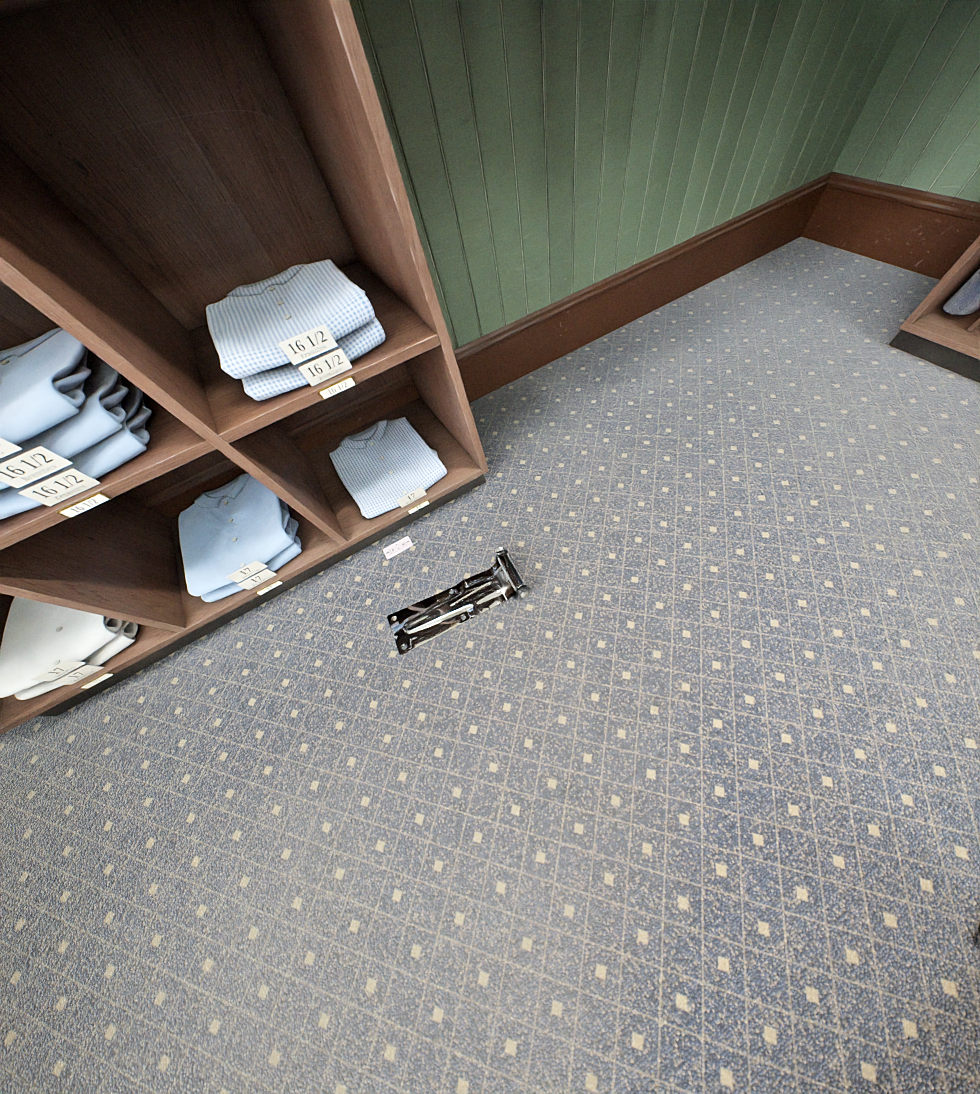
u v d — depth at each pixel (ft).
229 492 2.861
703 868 1.780
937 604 2.227
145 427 1.758
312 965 1.790
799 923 1.650
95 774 2.377
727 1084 1.459
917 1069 1.419
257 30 1.576
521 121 2.284
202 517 2.727
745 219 3.797
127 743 2.450
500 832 1.953
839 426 2.979
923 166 3.443
